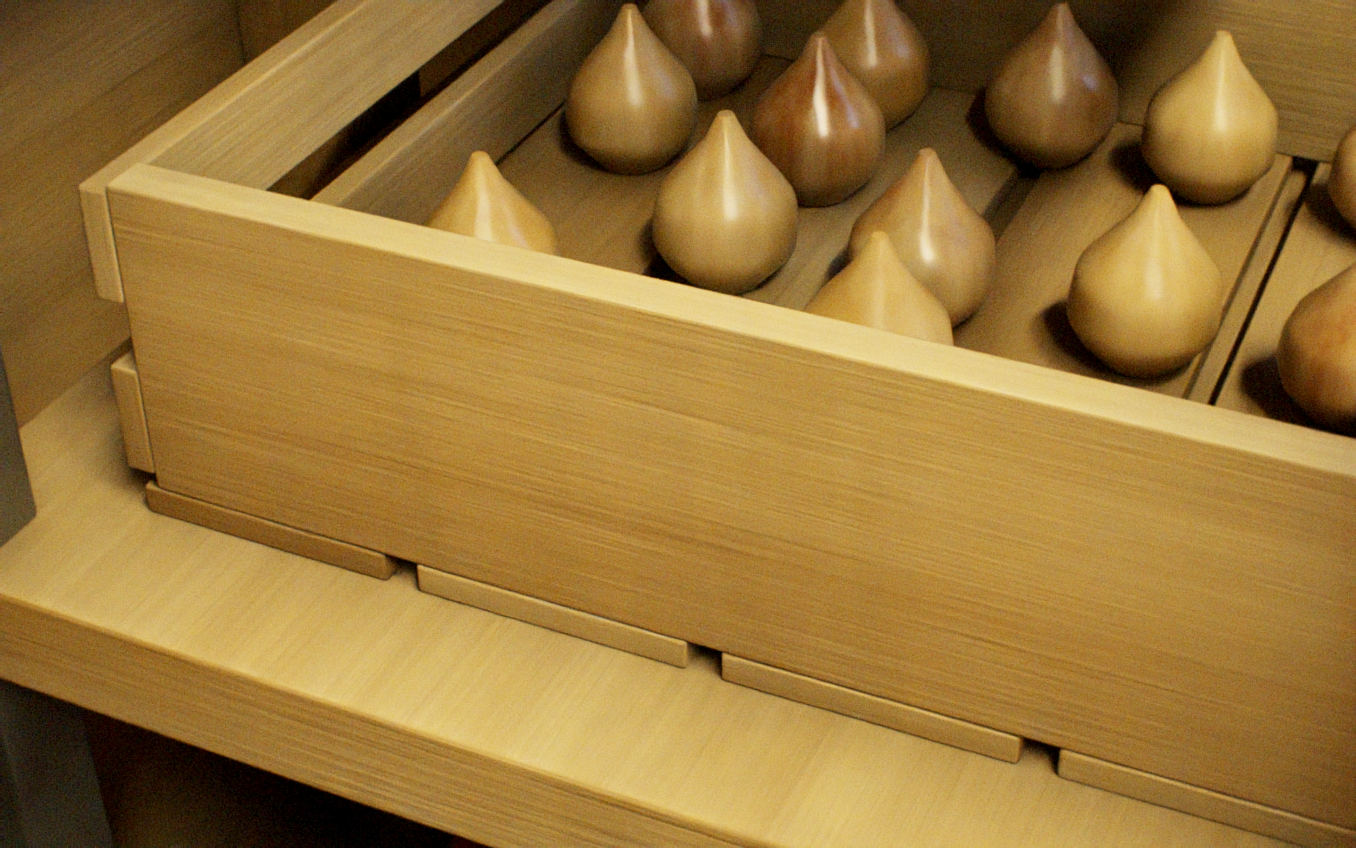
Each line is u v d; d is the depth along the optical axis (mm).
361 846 878
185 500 513
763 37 704
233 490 504
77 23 603
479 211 546
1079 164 645
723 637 463
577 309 431
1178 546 401
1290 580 394
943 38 677
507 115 639
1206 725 420
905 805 438
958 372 405
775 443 428
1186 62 647
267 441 490
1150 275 528
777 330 417
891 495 423
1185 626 410
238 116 511
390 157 582
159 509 519
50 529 516
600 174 642
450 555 485
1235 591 401
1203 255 536
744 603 455
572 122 631
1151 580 407
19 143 592
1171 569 404
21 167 596
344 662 476
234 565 504
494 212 546
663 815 440
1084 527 407
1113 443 395
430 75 797
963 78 682
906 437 414
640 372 433
